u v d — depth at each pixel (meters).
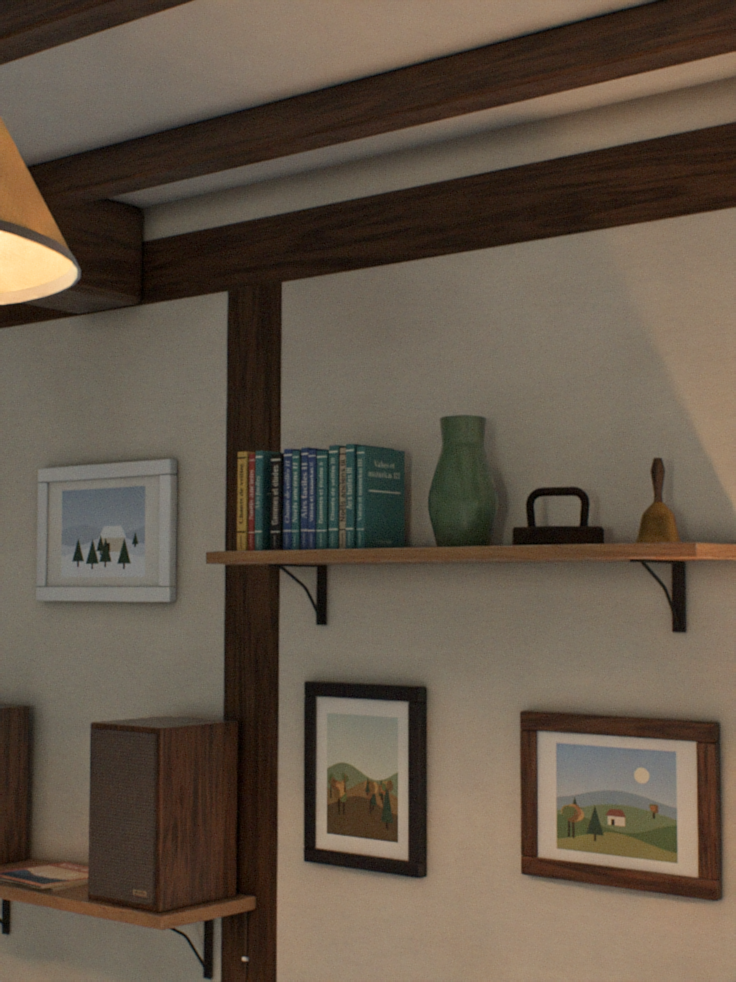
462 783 2.575
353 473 2.558
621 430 2.424
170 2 1.870
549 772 2.452
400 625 2.675
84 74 2.339
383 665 2.693
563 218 2.511
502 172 2.591
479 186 2.620
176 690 3.008
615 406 2.433
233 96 2.439
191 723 2.809
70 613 3.215
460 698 2.587
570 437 2.482
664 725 2.324
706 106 2.363
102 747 2.797
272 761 2.840
